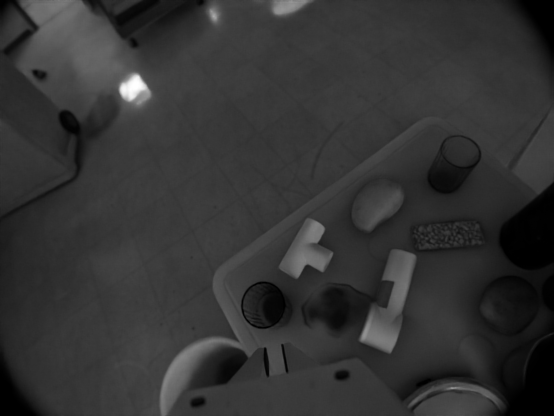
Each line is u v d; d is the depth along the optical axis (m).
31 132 1.564
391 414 0.072
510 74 1.440
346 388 0.094
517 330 0.343
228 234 1.405
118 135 1.956
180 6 2.660
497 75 1.457
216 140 1.709
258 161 1.565
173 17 2.581
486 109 1.379
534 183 0.586
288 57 1.904
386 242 0.499
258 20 2.203
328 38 1.904
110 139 1.959
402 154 0.569
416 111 1.473
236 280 0.532
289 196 1.421
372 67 1.688
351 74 1.700
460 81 1.496
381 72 1.654
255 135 1.655
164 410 0.733
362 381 0.096
